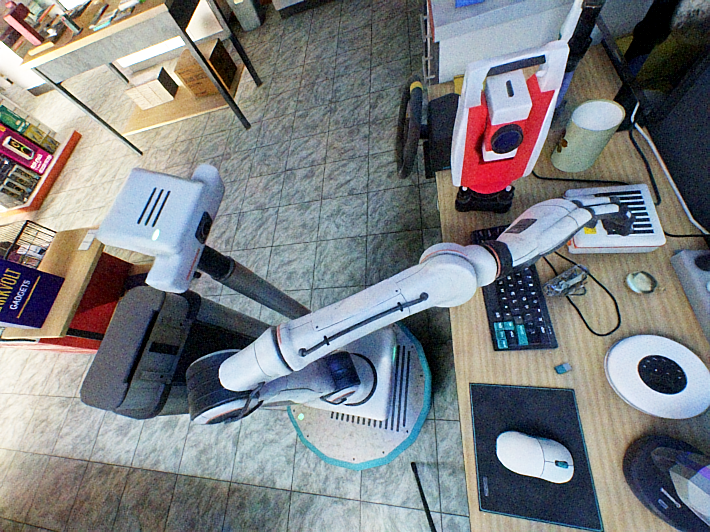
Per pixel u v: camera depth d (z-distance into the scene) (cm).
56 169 307.7
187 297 51.2
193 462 141.6
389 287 40.6
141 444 153.6
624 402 49.1
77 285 123.9
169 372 46.8
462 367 58.2
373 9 262.7
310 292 161.5
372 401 86.6
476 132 51.4
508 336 56.0
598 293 56.7
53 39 192.0
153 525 135.0
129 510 141.1
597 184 65.4
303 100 237.0
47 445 170.8
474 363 57.9
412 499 111.3
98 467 155.3
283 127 230.0
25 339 132.1
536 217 43.0
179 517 133.1
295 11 300.6
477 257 40.5
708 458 36.1
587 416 49.7
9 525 156.6
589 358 52.9
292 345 38.2
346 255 164.6
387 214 167.9
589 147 61.1
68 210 273.7
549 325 54.9
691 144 57.0
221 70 226.5
